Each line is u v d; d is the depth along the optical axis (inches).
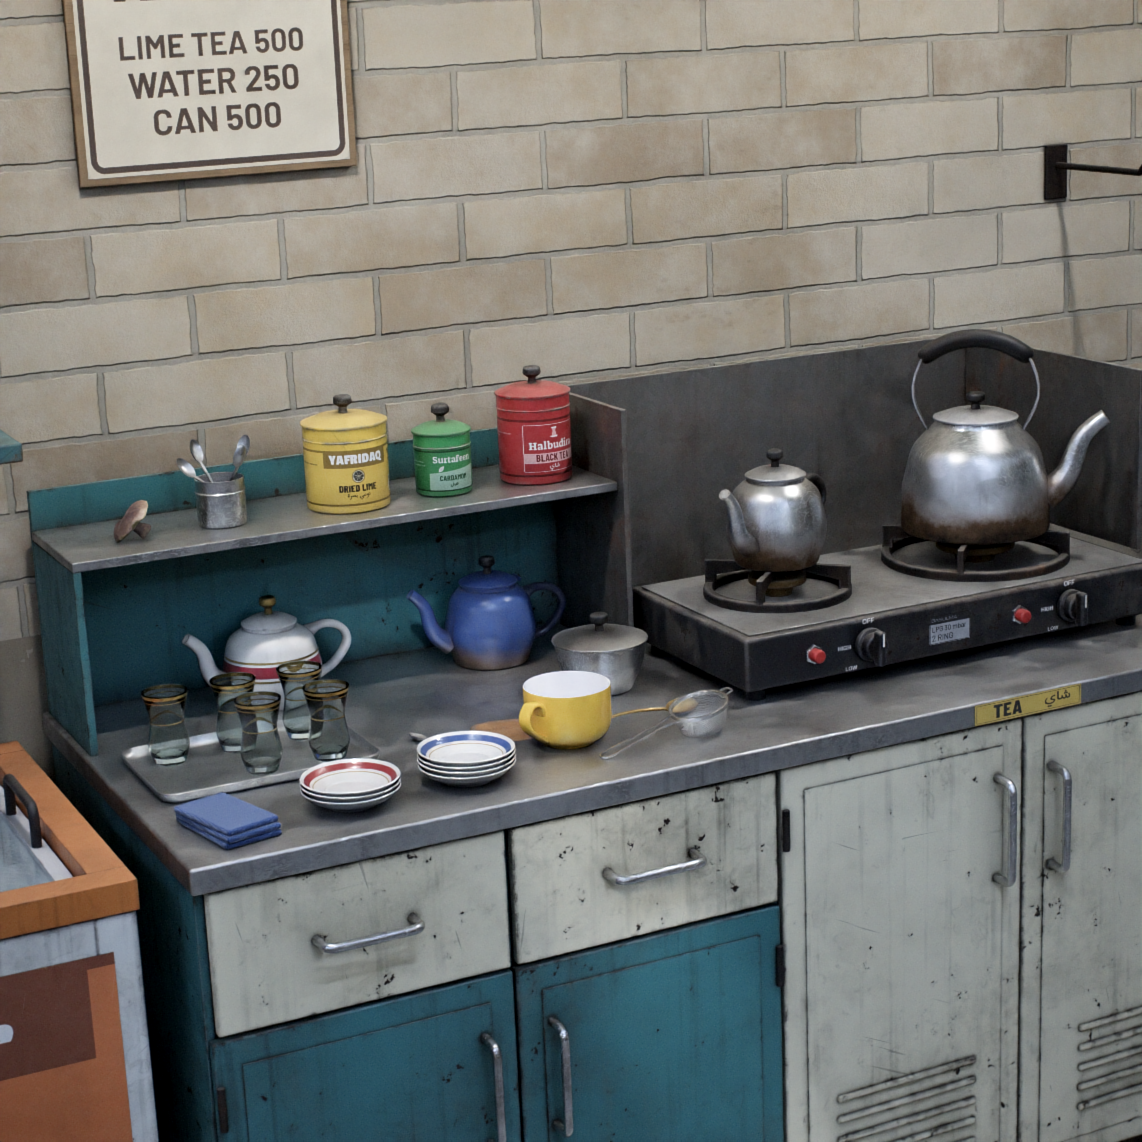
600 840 100.95
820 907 107.13
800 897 106.58
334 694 102.58
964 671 113.42
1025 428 128.84
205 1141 97.66
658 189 123.93
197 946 93.99
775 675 109.56
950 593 114.64
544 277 121.96
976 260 134.33
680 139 123.89
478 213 119.48
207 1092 96.09
